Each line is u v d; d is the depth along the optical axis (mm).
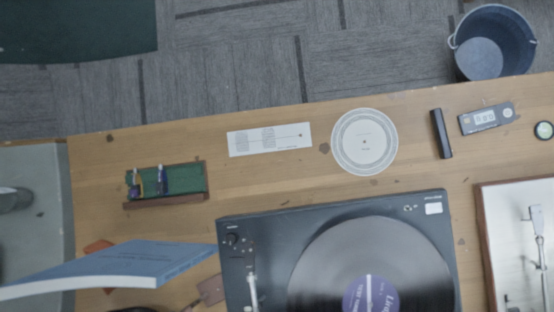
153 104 1607
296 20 1615
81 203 733
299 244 656
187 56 1613
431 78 1601
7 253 731
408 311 623
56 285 513
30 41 1617
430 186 729
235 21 1617
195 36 1616
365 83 1603
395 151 730
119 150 736
